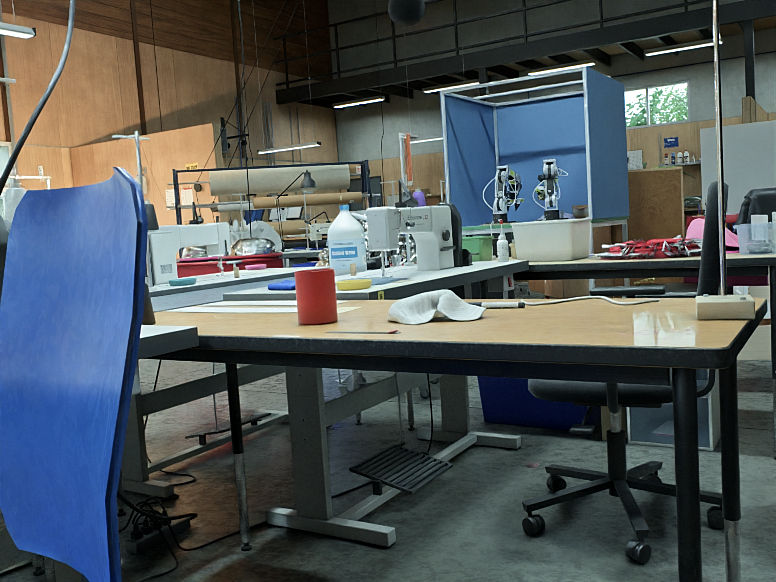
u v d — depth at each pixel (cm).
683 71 1356.6
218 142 1007.4
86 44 1181.2
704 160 904.1
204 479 293.4
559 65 1355.6
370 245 251.5
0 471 94.5
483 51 1326.2
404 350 127.4
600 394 205.3
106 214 79.9
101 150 1116.1
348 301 201.2
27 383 91.5
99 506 72.7
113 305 74.7
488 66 1330.7
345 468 295.6
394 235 251.1
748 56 1116.8
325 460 229.9
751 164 878.1
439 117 1616.4
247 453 324.7
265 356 151.8
